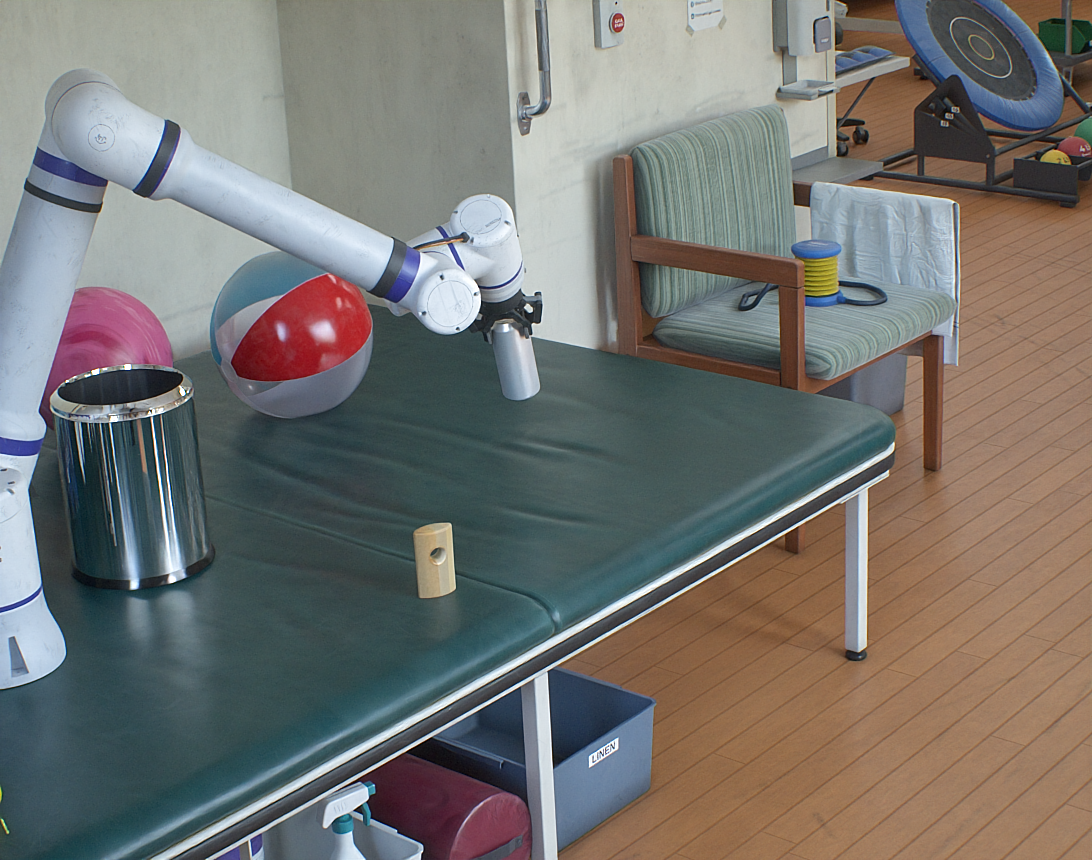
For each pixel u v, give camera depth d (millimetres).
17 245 3097
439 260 3167
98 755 2821
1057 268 6554
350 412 4099
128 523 3316
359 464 3821
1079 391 5457
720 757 3752
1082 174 7367
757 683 4016
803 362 4440
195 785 2740
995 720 3805
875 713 3866
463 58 4501
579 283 4736
